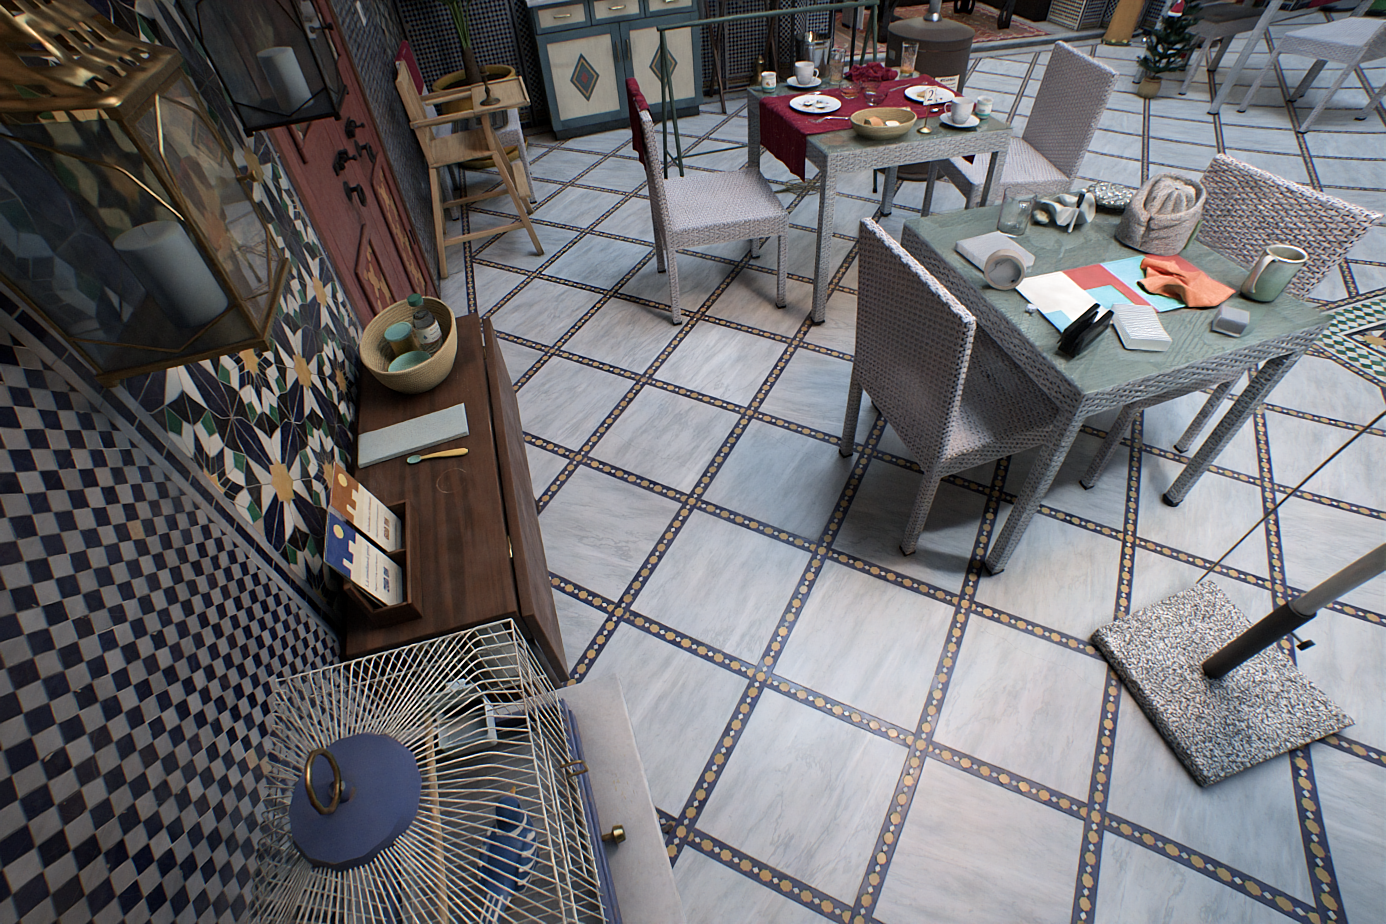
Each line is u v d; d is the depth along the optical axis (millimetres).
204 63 1051
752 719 1642
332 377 1345
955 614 1800
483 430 1339
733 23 4356
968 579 1873
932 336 1427
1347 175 3444
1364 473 2025
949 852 1389
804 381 2484
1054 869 1344
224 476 827
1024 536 1957
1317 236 1588
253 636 794
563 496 2176
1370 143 3688
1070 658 1679
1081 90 2477
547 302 2941
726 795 1517
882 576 1902
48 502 538
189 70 993
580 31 3763
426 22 3797
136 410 679
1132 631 1663
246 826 669
